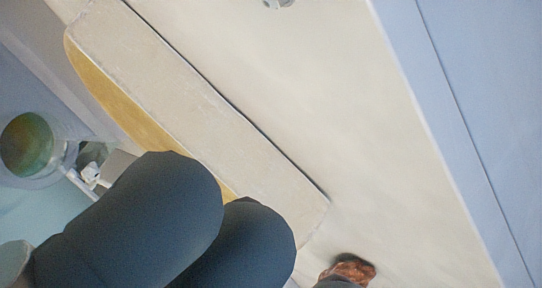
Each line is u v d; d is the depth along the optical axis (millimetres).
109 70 251
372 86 194
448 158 207
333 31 183
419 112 191
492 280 256
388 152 222
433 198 229
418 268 296
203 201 78
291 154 279
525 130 246
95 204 76
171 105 261
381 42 173
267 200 277
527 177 256
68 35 246
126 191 76
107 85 263
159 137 274
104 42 251
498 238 244
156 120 258
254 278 90
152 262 75
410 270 305
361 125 218
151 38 259
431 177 218
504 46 222
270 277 91
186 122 263
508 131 237
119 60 253
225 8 211
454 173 211
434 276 292
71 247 74
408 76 182
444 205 229
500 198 243
